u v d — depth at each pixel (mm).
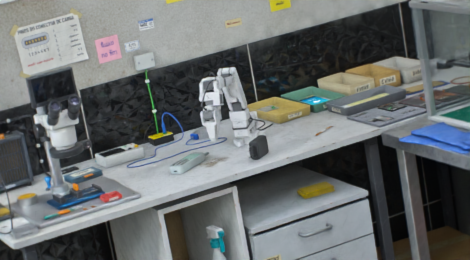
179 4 4309
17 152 4036
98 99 4230
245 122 4046
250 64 4450
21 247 3564
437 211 4879
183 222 4287
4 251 4173
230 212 3918
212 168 3908
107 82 4236
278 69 4498
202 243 4187
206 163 3968
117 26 4227
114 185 3872
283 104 4450
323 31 4550
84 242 4285
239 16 4410
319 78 4573
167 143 4273
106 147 4269
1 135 4012
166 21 4298
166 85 4327
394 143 3906
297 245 3974
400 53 4702
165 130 4286
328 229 3971
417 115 4067
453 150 3646
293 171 4377
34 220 3678
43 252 4230
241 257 3935
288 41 4498
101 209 3703
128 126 4291
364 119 4104
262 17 4448
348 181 4689
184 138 4296
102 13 4199
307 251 3992
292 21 4500
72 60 4176
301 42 4521
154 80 4305
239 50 4422
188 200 3809
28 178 4065
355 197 4036
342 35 4587
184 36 4334
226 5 4383
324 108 4320
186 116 4375
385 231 4107
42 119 3806
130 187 3867
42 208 3775
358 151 4688
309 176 4293
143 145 4301
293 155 3890
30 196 3826
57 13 4134
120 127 4279
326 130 4090
